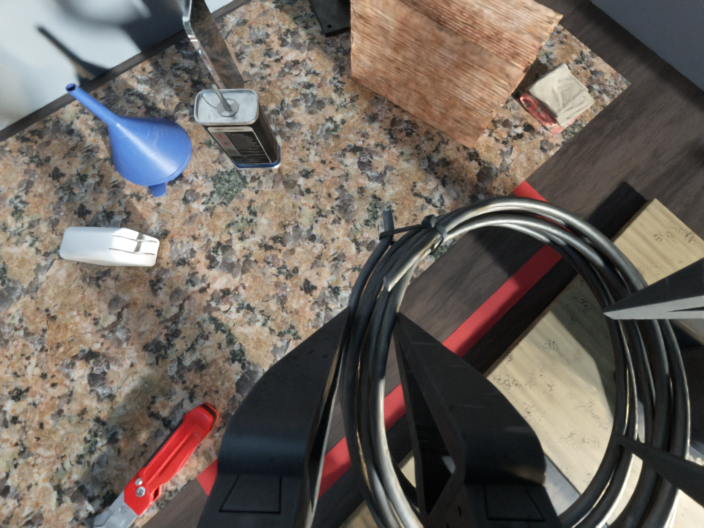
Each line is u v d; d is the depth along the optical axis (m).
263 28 0.474
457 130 0.418
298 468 0.058
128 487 0.299
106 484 0.317
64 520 0.308
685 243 0.407
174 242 0.384
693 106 0.480
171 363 0.349
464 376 0.083
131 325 0.357
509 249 0.405
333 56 0.467
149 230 0.386
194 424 0.316
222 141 0.344
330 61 0.465
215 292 0.371
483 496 0.058
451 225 0.131
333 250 0.391
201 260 0.380
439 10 0.317
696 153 0.458
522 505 0.058
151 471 0.304
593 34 0.507
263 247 0.388
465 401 0.072
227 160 0.415
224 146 0.354
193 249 0.383
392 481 0.107
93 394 0.337
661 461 0.082
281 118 0.436
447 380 0.081
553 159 0.443
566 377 0.356
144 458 0.324
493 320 0.381
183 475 0.322
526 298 0.390
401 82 0.403
